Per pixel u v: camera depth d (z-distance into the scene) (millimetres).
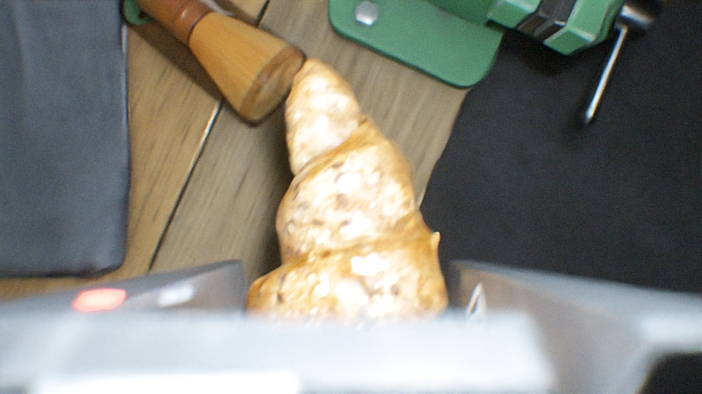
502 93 1230
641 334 51
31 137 329
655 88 1252
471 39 339
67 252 309
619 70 1247
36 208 323
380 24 335
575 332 66
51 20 328
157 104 342
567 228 1242
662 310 58
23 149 329
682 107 1257
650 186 1254
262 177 346
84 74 334
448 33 338
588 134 1243
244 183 345
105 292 75
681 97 1257
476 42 339
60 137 329
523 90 1233
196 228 344
